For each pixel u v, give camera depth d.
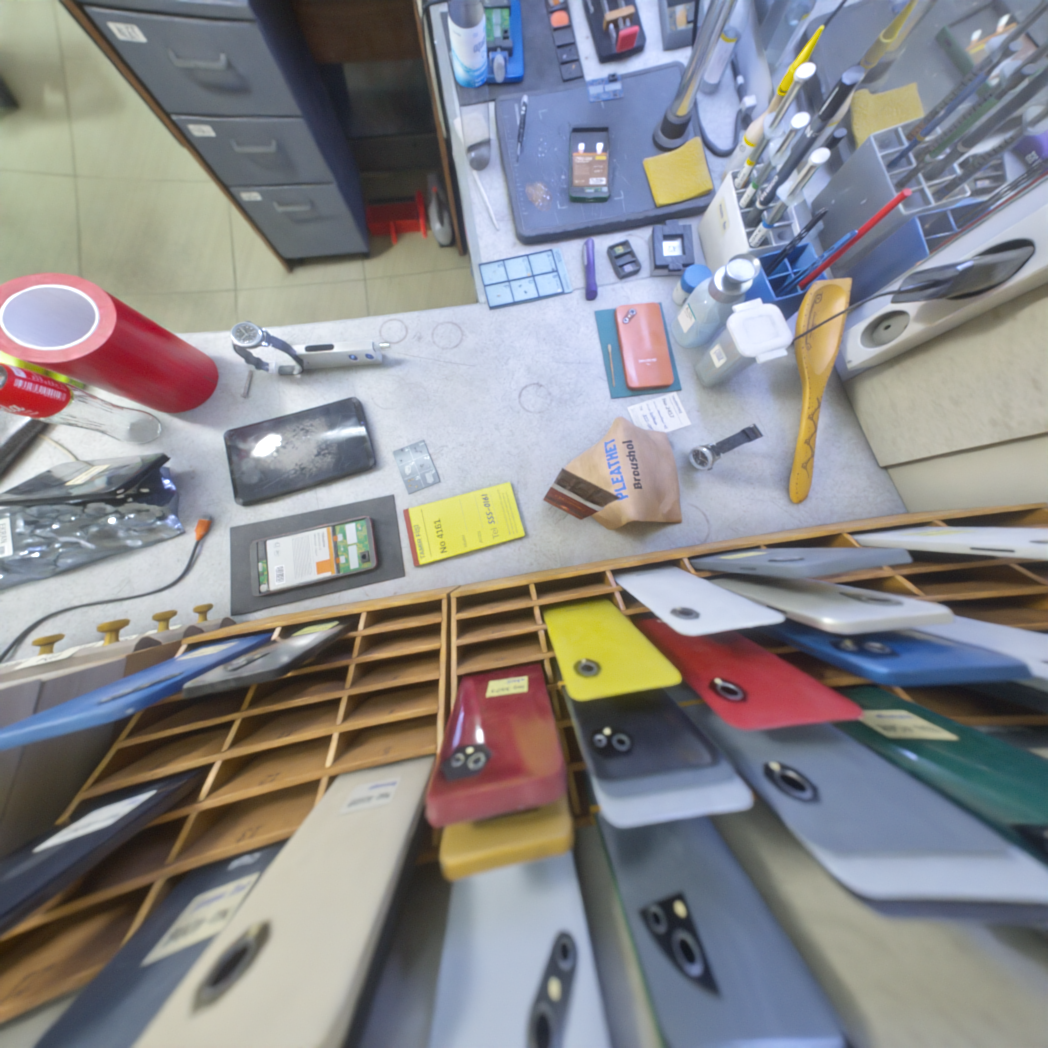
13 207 1.423
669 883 0.158
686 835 0.175
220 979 0.132
